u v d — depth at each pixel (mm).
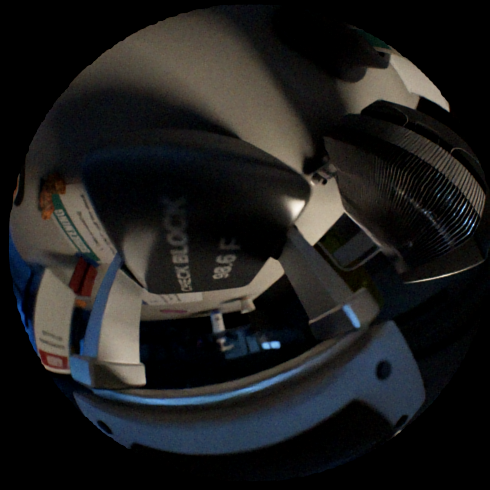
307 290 57
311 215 200
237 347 7542
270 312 6704
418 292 1653
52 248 69
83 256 110
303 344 4849
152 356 9304
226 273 64
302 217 197
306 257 56
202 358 7378
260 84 57
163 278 52
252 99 66
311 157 119
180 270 51
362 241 632
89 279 117
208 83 50
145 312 361
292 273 69
